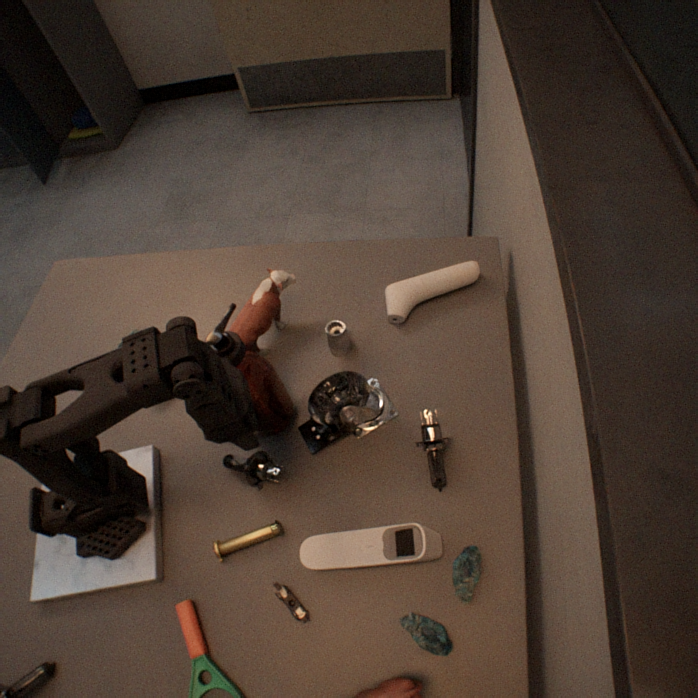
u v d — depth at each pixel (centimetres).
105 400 34.2
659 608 20.2
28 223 222.6
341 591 48.6
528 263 58.8
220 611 48.9
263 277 74.3
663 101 39.6
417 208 184.0
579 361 29.3
